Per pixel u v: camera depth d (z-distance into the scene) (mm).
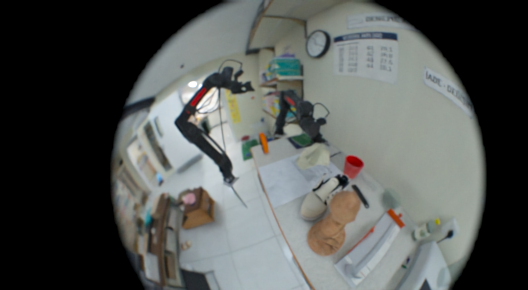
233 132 2417
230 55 1033
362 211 422
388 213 378
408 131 279
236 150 2357
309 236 354
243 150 2314
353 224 386
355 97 453
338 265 276
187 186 1573
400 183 399
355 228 373
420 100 156
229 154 2259
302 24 260
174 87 676
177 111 1087
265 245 1002
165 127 1009
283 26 306
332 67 446
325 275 263
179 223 991
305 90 802
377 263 249
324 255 301
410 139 284
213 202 1296
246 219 1207
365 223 382
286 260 897
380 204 435
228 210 1279
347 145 680
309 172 598
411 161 312
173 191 1454
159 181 1691
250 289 636
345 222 187
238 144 2572
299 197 490
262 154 737
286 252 957
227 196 1441
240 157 2133
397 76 184
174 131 1275
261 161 682
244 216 1234
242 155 2168
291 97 465
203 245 877
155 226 451
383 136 416
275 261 885
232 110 2040
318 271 276
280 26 301
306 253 324
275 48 776
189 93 2137
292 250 333
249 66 1478
